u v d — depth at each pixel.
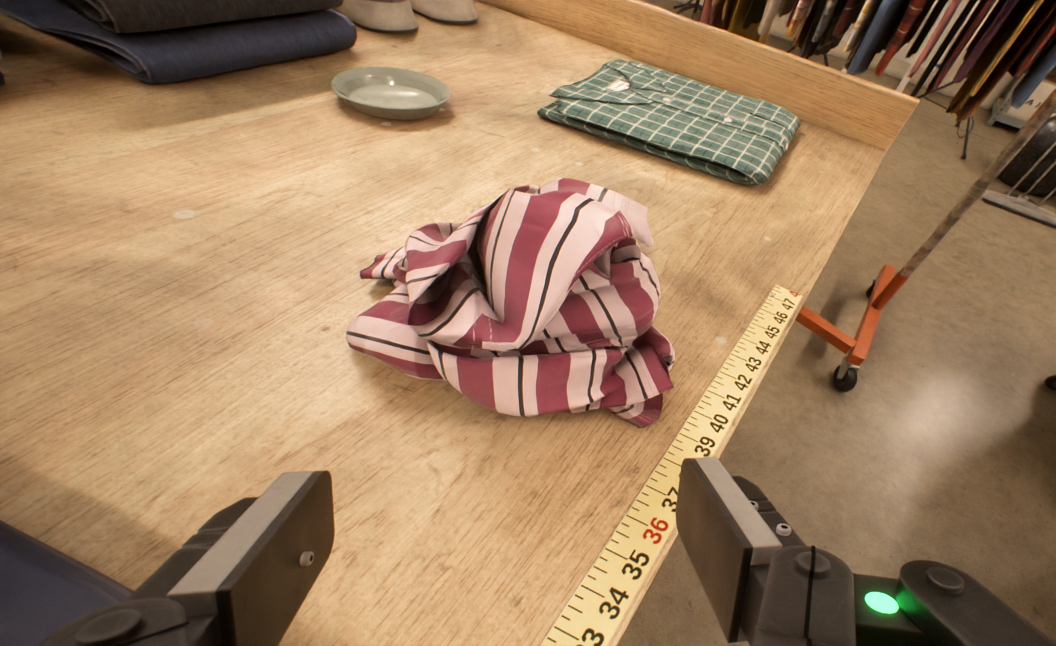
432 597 0.278
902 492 1.413
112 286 0.372
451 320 0.288
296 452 0.317
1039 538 1.401
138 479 0.289
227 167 0.488
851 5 1.012
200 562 0.075
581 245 0.274
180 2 0.525
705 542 0.106
